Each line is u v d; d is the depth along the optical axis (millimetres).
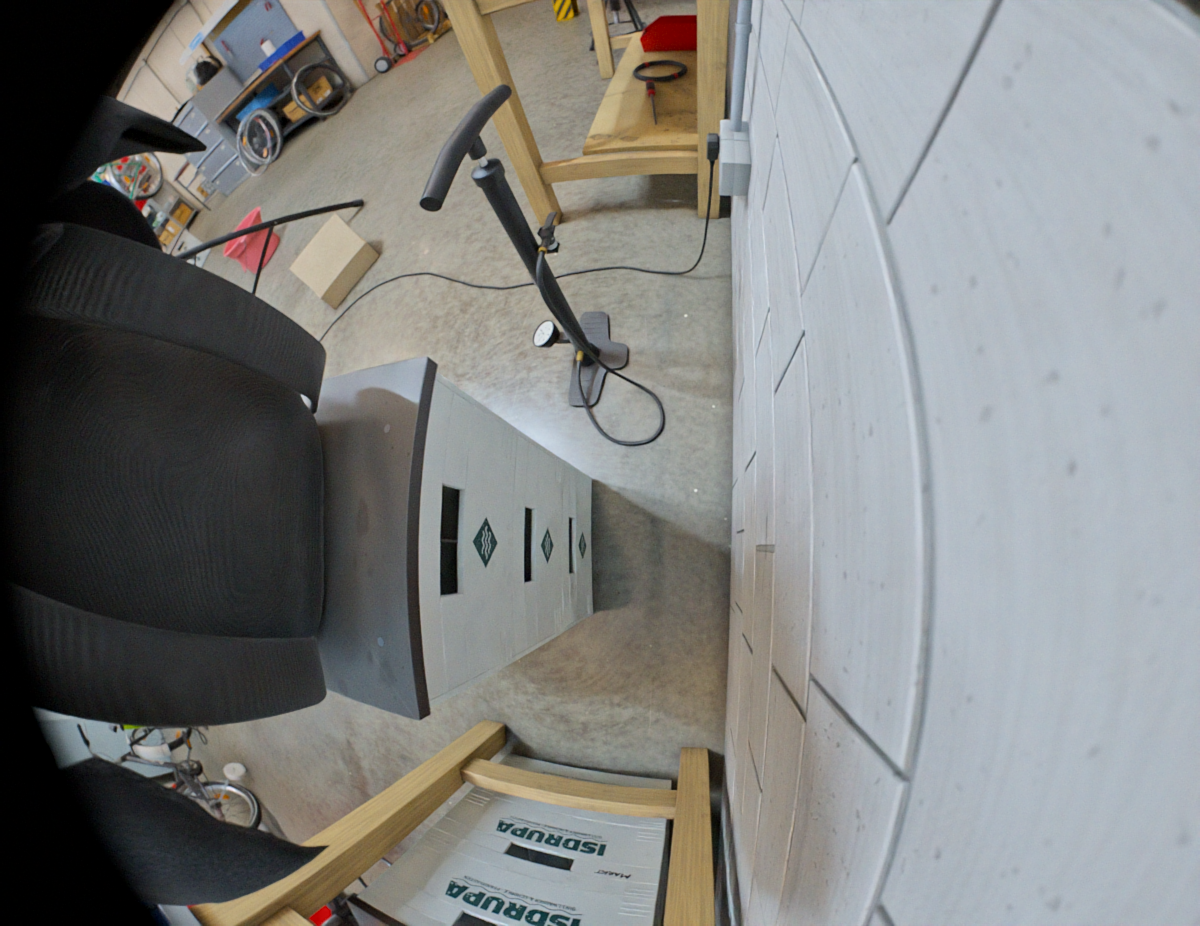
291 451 204
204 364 119
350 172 1190
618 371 918
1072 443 51
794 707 236
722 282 967
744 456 627
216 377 130
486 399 907
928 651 100
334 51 1063
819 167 189
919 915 53
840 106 146
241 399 152
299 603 195
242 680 98
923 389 107
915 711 97
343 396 279
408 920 183
